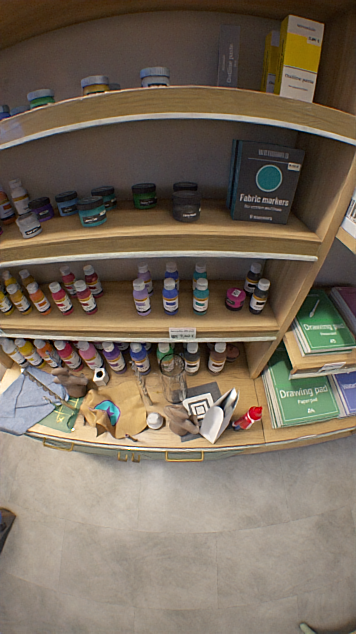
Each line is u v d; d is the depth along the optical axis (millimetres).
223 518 904
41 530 770
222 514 921
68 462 1100
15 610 374
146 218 341
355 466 1018
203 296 456
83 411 594
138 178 393
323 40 160
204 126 318
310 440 1119
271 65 189
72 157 347
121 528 852
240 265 565
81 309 518
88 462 1116
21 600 431
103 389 653
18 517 792
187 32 193
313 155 282
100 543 776
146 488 1031
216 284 587
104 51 208
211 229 307
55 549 706
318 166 275
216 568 699
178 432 524
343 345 417
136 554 751
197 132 327
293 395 569
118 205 401
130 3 138
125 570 680
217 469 1115
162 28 187
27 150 320
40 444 1157
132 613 501
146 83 185
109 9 144
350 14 96
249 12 156
